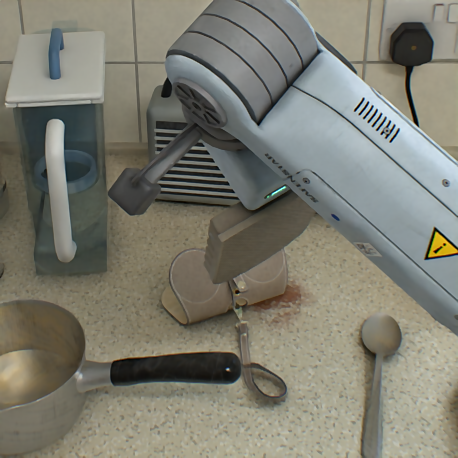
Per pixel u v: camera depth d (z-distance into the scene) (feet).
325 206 1.828
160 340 3.316
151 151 3.874
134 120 4.306
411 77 4.071
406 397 3.066
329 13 3.960
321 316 3.385
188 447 2.929
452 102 4.112
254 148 1.868
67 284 3.593
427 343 3.261
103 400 3.101
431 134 4.198
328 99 1.791
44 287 3.585
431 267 1.779
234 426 2.989
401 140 1.785
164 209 3.972
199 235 3.810
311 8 3.956
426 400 3.054
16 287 3.595
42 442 2.933
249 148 1.889
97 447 2.946
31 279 3.629
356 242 1.856
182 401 3.081
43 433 2.916
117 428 3.003
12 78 3.334
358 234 1.819
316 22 3.985
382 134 1.778
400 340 3.238
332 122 1.771
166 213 3.947
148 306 3.466
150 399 3.094
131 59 4.152
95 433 2.991
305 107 1.791
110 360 3.248
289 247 3.720
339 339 3.287
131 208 2.001
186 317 3.395
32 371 3.207
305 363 3.199
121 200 2.011
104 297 3.520
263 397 3.061
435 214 1.760
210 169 3.848
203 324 3.374
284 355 3.232
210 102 1.791
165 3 4.006
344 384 3.117
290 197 2.213
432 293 1.797
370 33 3.988
